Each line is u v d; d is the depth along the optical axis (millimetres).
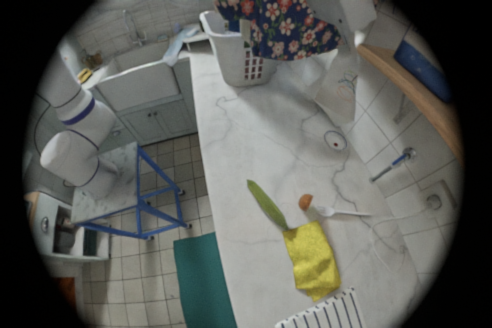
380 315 297
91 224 625
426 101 174
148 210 681
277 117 657
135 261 1118
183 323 912
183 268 1108
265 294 354
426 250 316
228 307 981
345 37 214
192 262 1137
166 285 1046
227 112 670
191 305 977
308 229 427
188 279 1072
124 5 71
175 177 1509
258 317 325
